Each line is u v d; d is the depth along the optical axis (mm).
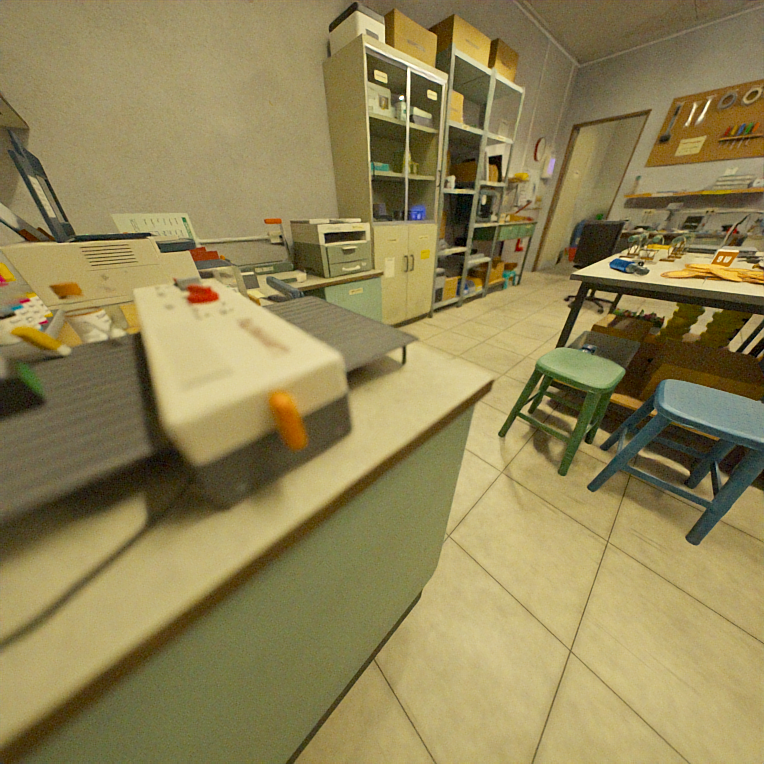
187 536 185
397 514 353
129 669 143
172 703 196
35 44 1016
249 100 1485
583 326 2557
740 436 708
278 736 400
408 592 614
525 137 3339
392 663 656
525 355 2057
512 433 1333
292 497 210
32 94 1053
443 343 2268
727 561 836
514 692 614
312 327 409
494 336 2381
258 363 197
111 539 184
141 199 1364
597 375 968
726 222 3119
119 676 140
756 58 2613
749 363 1090
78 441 206
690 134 3051
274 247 1887
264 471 204
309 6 1493
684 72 2933
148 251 684
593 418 1184
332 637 380
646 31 2913
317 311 476
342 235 1925
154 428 217
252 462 193
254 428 182
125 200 1329
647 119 3241
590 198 5787
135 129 1259
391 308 2339
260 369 189
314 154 1815
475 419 1427
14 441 205
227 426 168
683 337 1651
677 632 697
